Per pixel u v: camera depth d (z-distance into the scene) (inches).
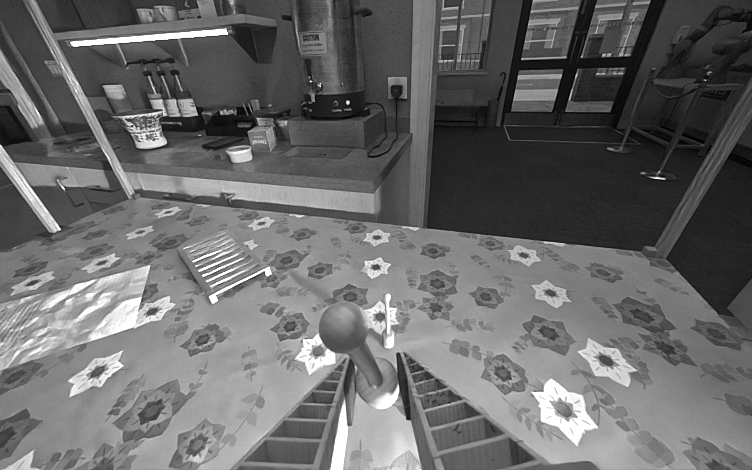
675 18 162.05
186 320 21.25
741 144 128.94
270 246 29.37
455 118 220.92
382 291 23.10
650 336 18.58
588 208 99.32
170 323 21.06
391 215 45.04
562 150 157.67
